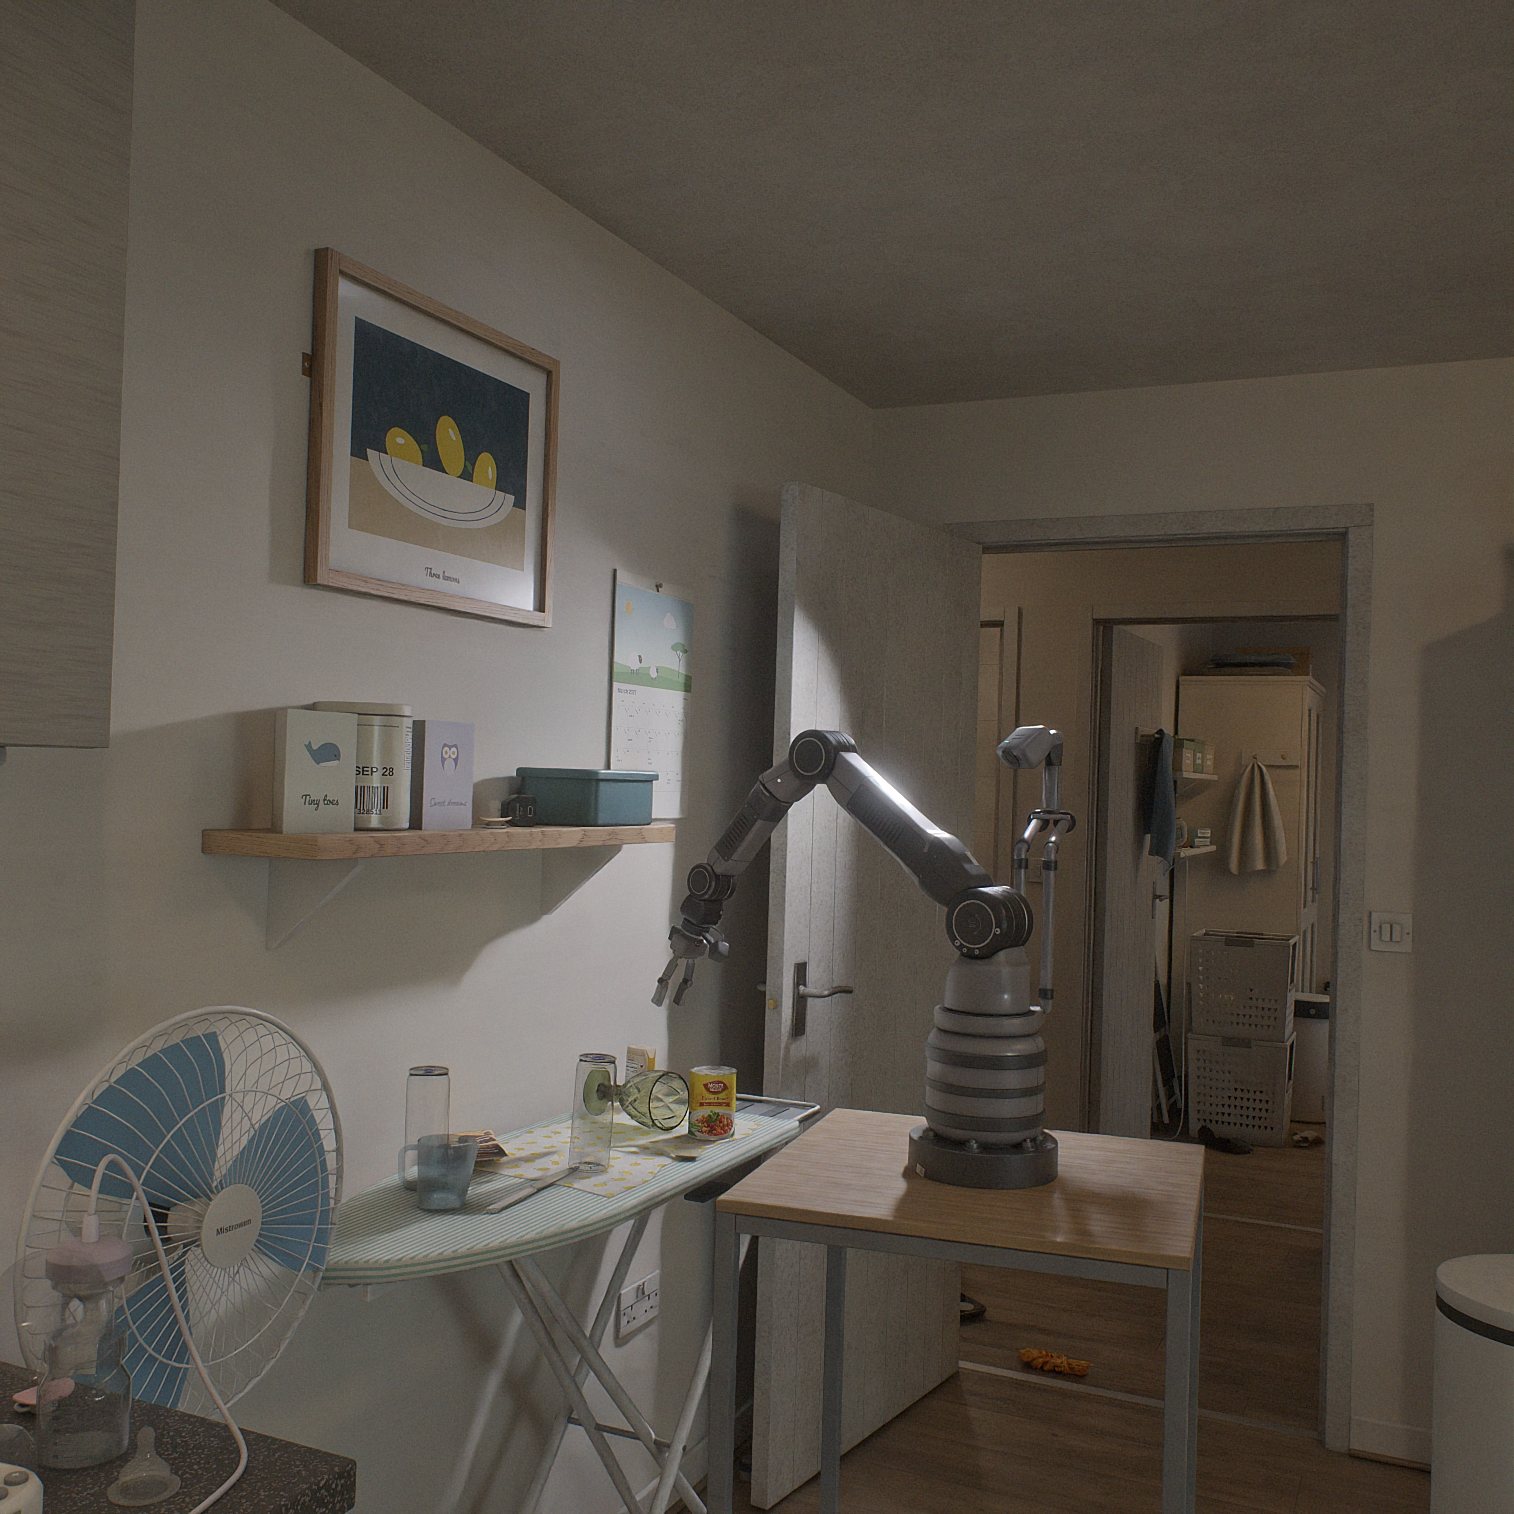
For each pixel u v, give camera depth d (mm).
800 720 2980
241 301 1846
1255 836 6921
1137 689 5710
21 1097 1587
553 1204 1951
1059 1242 1744
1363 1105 3301
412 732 2037
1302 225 2508
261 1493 1088
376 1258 1715
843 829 3134
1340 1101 3310
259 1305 1914
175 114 1745
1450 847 3240
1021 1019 2002
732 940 3152
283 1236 1527
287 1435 1966
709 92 2089
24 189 1186
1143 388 3541
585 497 2582
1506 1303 2235
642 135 2236
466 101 2140
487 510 2302
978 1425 3372
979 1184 1961
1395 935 3269
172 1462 1132
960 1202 1893
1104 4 1823
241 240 1843
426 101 2144
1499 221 2465
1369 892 3306
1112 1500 3035
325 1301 2027
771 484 3278
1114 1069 5514
